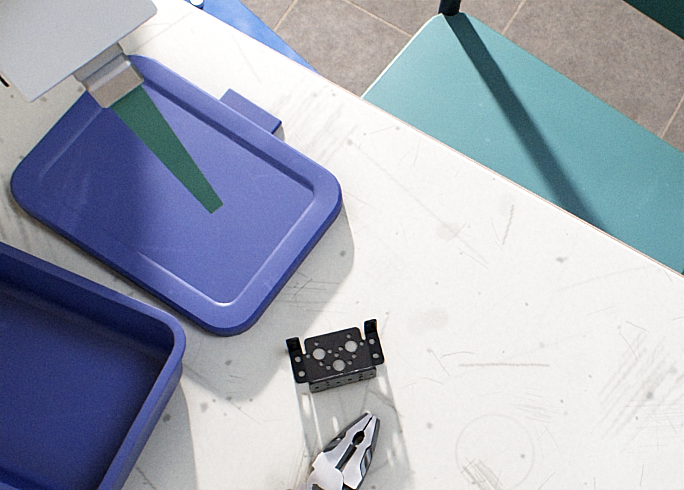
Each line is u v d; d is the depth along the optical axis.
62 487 0.596
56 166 0.643
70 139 0.648
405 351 0.651
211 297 0.633
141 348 0.625
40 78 0.362
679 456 0.655
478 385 0.651
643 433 0.656
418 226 0.675
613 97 1.568
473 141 1.016
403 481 0.628
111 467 0.547
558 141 1.029
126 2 0.364
